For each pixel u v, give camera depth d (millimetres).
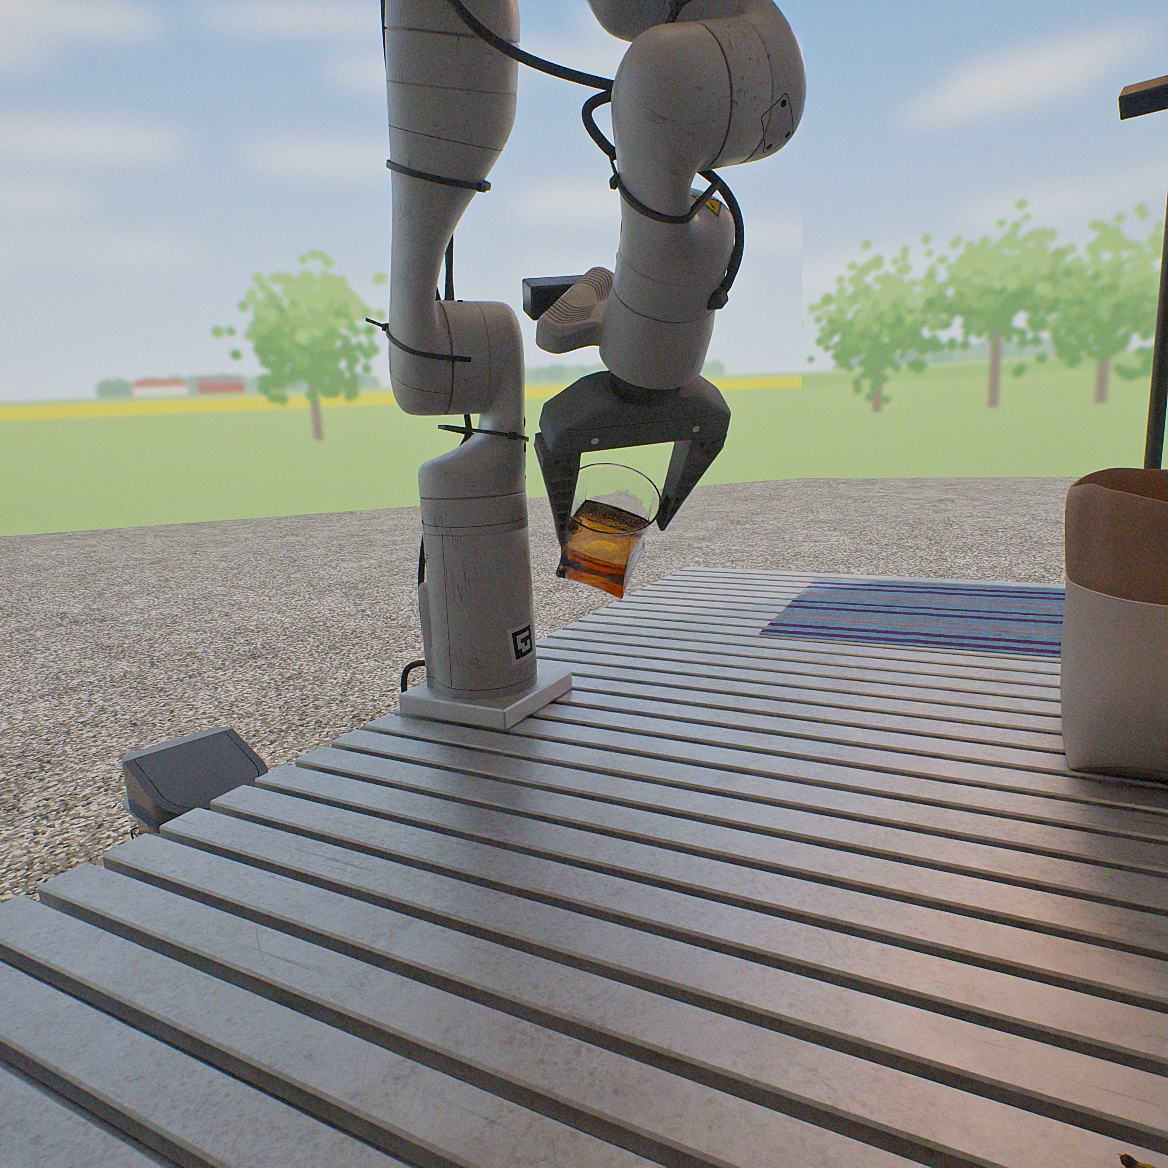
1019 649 822
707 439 648
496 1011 355
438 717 705
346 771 612
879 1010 345
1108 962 367
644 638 932
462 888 450
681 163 423
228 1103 313
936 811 509
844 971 369
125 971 393
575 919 417
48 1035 353
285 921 430
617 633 964
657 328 520
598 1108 303
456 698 704
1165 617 494
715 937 398
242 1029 351
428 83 542
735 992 359
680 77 399
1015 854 457
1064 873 437
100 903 452
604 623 1014
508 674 702
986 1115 292
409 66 542
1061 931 393
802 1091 306
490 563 679
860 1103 299
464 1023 349
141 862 494
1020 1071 310
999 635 873
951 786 541
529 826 515
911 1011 343
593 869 472
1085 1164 271
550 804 543
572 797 551
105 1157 292
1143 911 410
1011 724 638
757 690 742
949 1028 333
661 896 433
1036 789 531
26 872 2017
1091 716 536
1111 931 388
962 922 400
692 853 483
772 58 417
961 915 415
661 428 612
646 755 619
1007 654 811
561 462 622
